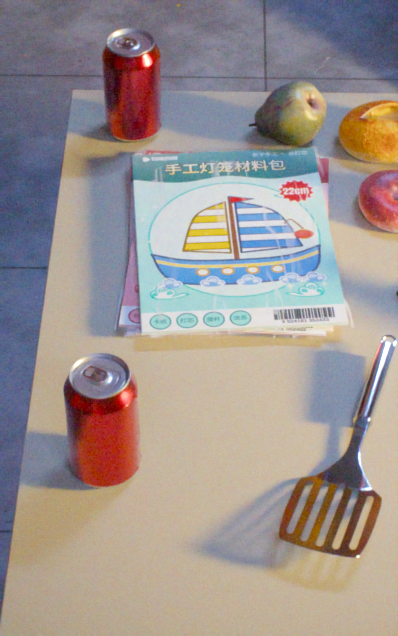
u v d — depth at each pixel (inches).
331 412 58.28
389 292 63.12
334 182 68.32
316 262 63.44
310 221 65.33
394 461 56.52
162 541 53.84
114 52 67.21
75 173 68.77
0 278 108.19
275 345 60.89
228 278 62.72
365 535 53.16
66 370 59.88
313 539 52.79
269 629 51.19
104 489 55.54
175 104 72.55
